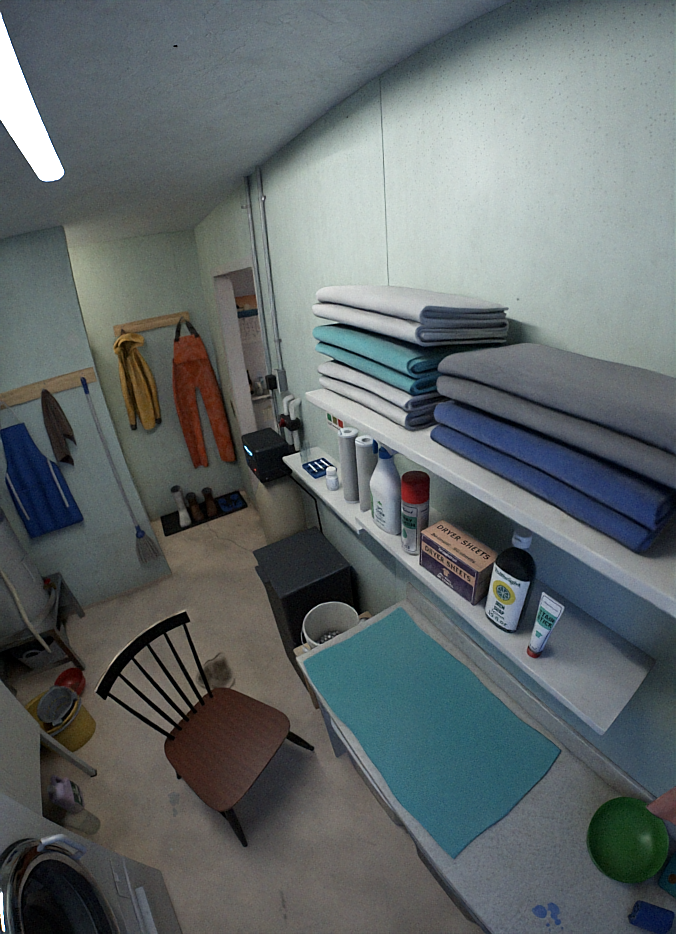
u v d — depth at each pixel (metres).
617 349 0.515
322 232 1.106
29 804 0.814
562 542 0.368
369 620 1.282
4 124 0.476
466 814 0.716
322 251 1.143
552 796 0.724
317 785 1.466
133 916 0.706
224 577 2.723
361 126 0.790
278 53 0.548
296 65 0.604
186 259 2.699
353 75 0.670
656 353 0.466
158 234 2.500
